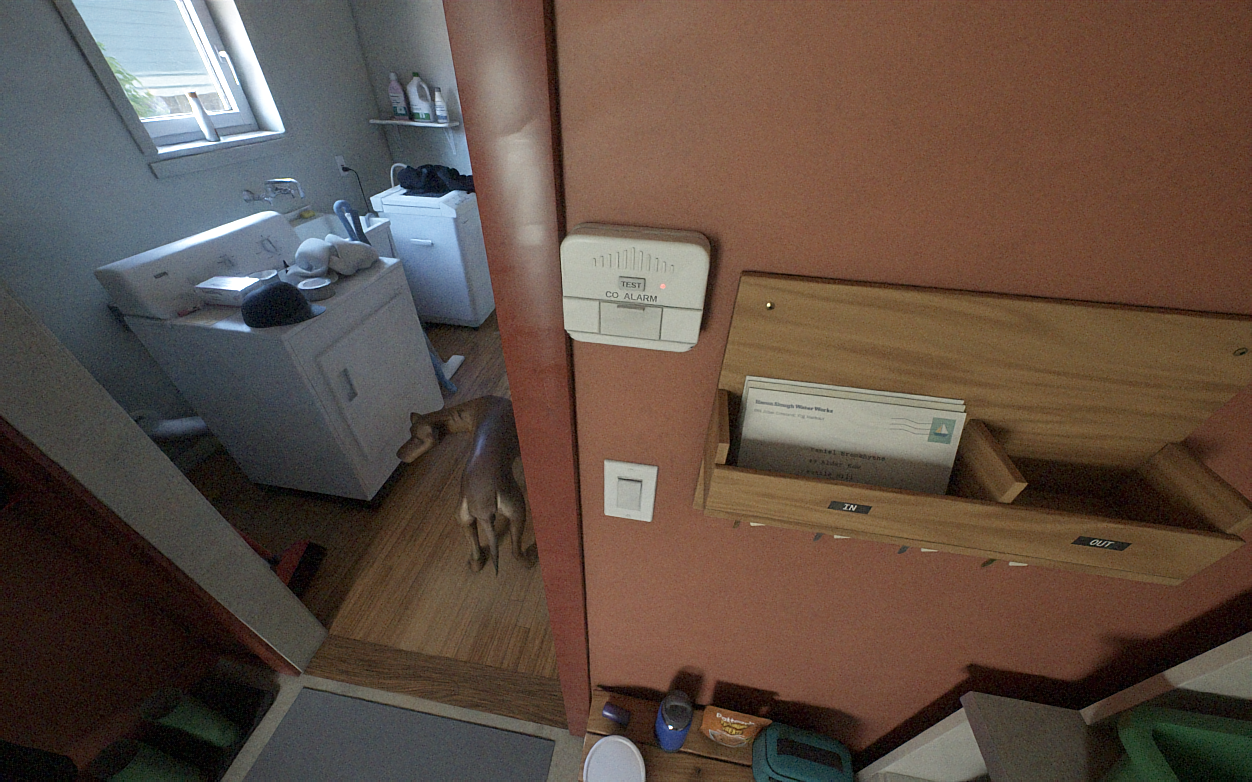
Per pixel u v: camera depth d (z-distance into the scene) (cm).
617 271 35.2
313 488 189.9
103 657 115.2
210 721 118.7
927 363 38.1
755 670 86.3
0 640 96.3
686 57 28.8
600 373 46.4
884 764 89.8
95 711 114.9
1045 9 24.9
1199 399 36.2
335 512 193.7
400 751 128.1
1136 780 50.2
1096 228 31.1
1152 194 29.4
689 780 91.2
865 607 66.1
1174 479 38.3
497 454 145.3
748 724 88.2
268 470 186.7
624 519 62.0
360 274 175.0
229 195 214.0
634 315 37.4
